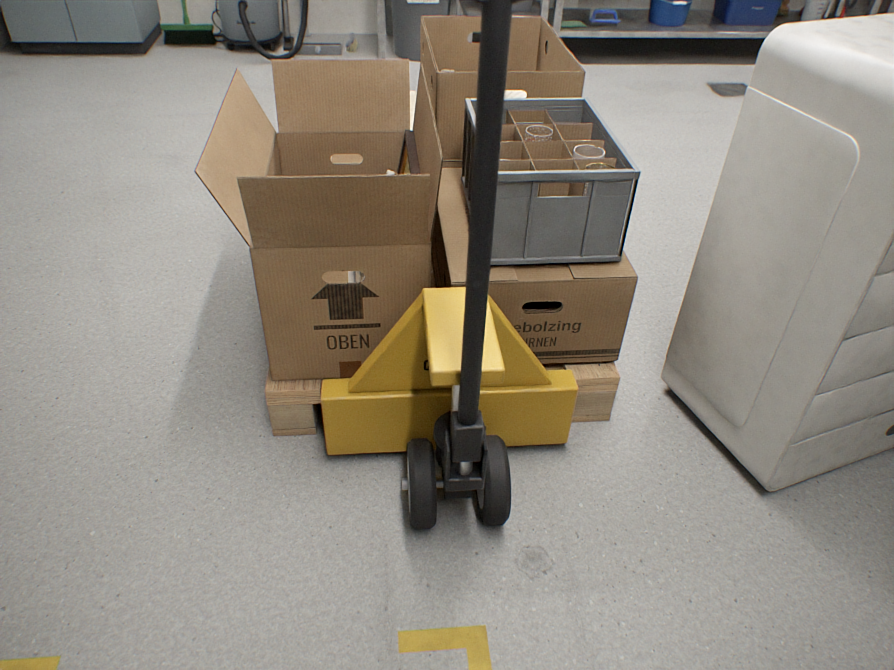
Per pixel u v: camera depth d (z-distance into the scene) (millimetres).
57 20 3486
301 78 1687
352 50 3824
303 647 1217
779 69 1210
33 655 1192
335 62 1678
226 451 1560
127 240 2237
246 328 1905
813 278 1239
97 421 1619
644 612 1288
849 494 1520
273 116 3072
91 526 1396
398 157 1813
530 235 1434
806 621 1284
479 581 1328
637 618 1279
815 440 1427
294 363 1507
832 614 1297
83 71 3442
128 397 1683
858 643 1254
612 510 1467
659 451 1600
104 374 1744
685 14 3725
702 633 1260
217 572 1325
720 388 1530
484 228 922
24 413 1632
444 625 1257
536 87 1775
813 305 1252
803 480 1546
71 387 1704
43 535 1377
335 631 1242
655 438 1632
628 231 2381
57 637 1217
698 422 1677
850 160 1117
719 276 1456
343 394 1422
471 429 1159
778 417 1392
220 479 1498
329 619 1259
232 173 1363
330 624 1251
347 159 1873
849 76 1095
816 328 1256
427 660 1206
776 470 1444
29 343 1828
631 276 1463
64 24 3501
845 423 1434
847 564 1382
